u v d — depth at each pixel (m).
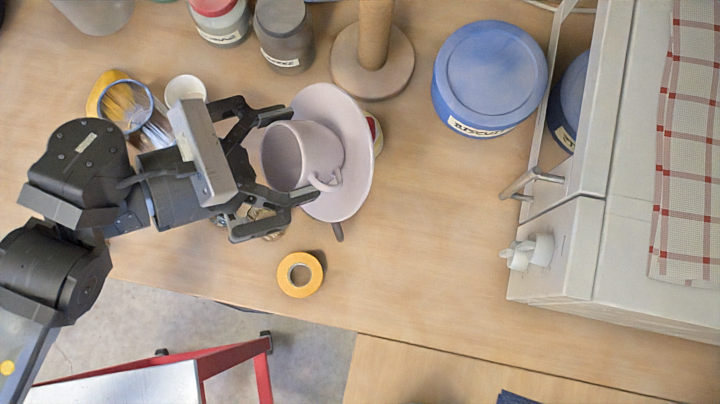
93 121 0.509
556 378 0.908
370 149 0.618
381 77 0.970
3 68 0.997
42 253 0.493
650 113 0.694
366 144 0.624
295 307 0.929
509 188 0.833
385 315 0.925
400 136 0.971
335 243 0.944
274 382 1.782
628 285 0.663
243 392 1.778
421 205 0.953
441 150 0.967
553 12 1.004
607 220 0.675
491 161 0.963
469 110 0.888
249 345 1.377
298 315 0.927
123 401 0.882
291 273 0.937
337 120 0.663
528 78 0.899
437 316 0.924
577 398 0.903
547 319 0.922
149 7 1.012
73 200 0.480
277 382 1.782
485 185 0.957
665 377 0.907
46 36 1.005
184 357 1.595
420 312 0.926
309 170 0.614
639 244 0.670
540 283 0.754
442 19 1.003
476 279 0.933
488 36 0.910
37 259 0.490
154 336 1.807
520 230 0.908
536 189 0.867
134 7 1.012
